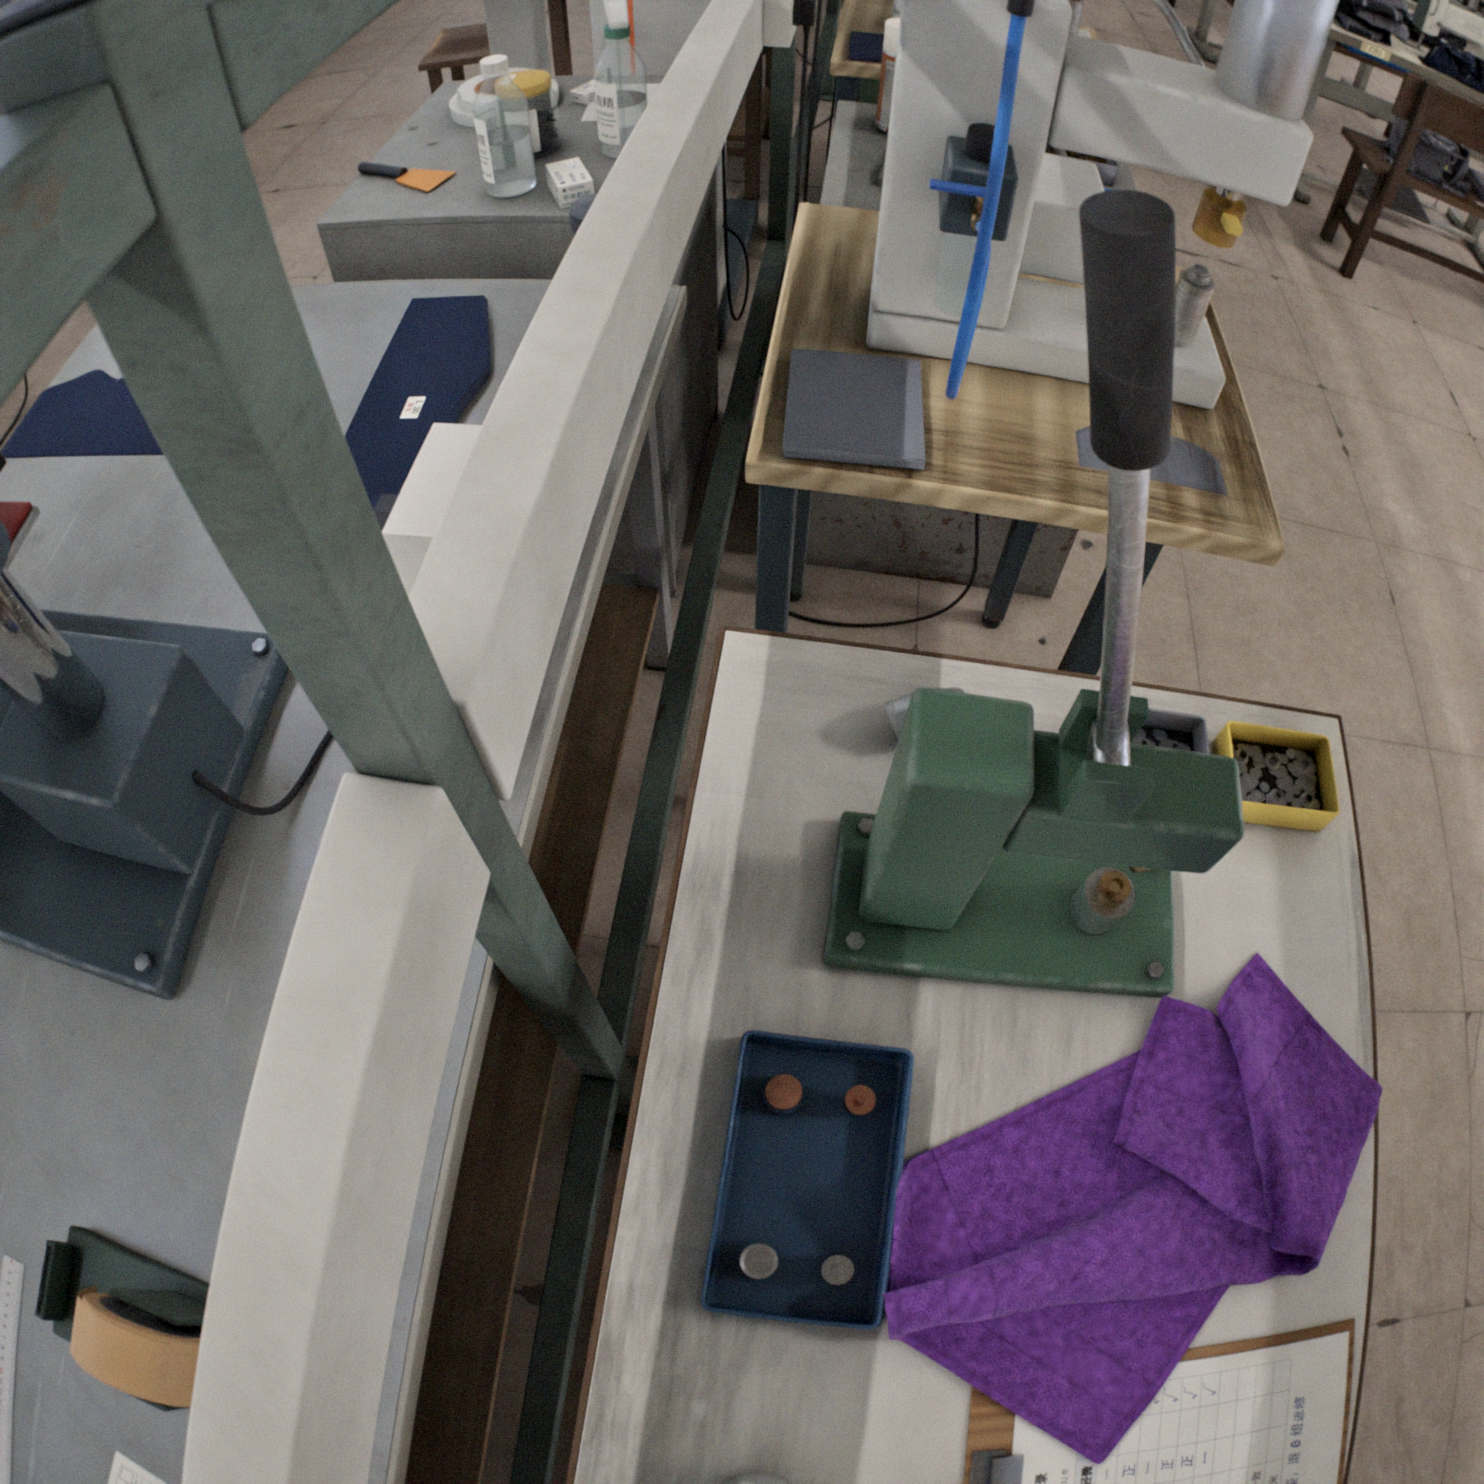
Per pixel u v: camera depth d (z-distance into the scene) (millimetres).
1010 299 893
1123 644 418
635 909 1160
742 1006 697
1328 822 744
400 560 519
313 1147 336
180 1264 575
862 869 727
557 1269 946
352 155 2800
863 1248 605
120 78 141
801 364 947
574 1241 963
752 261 2368
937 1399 550
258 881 737
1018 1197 619
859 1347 571
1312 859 749
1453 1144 1266
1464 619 1832
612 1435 537
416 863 398
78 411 1046
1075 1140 638
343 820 407
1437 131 1954
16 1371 503
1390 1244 1193
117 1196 596
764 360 2144
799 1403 551
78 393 1066
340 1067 353
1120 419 304
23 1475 453
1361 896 730
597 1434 537
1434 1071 1337
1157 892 715
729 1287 592
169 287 192
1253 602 1831
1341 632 1800
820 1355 569
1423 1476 959
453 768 440
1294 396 2182
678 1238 612
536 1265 1237
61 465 995
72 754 612
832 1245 607
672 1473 523
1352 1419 505
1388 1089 1330
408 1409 544
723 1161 614
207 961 700
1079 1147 635
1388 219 2831
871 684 833
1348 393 2212
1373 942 1465
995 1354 560
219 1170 617
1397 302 2500
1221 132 677
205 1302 545
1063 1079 666
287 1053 354
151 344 209
